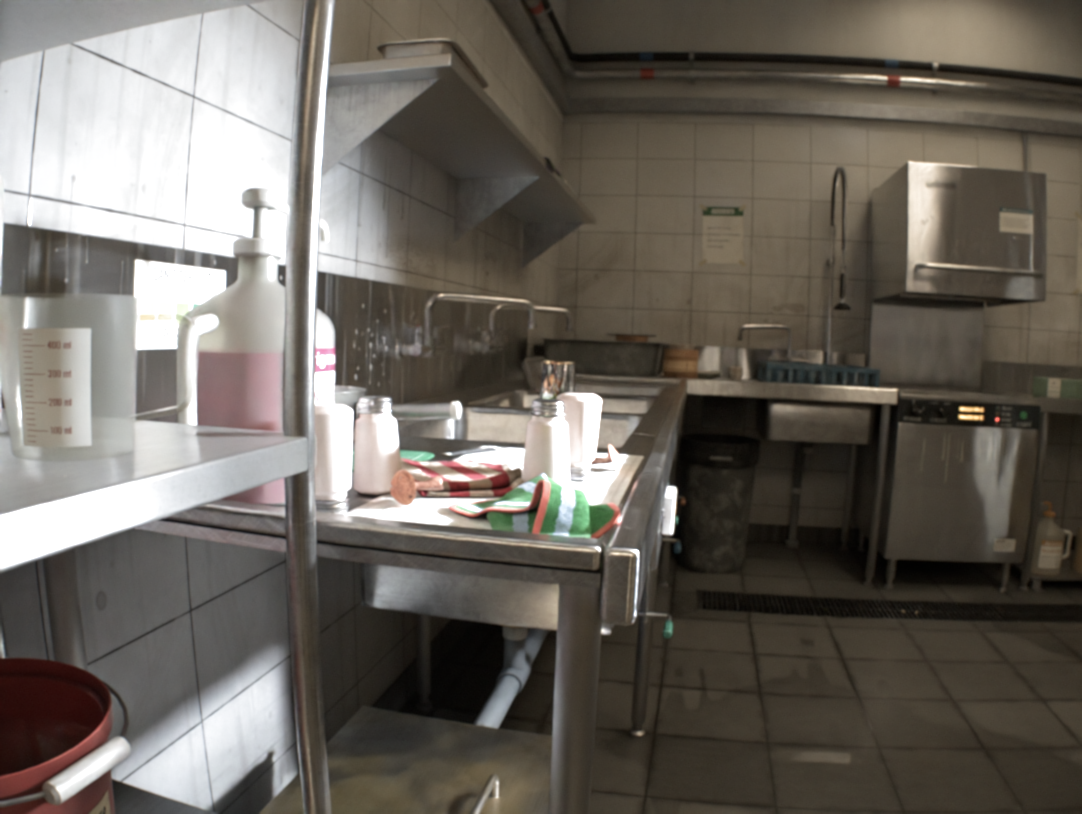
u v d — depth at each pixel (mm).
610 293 3900
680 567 3380
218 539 650
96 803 469
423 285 2037
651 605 1821
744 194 3715
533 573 590
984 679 2107
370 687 1785
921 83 3405
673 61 3728
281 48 1237
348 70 1279
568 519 669
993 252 2806
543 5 3084
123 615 935
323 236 936
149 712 979
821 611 2830
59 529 326
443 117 1569
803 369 3119
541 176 2173
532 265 3338
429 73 1281
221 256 1099
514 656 1575
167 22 934
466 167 2073
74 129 798
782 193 3674
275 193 780
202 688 1112
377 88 1331
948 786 1543
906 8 3441
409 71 1270
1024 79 3306
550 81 3339
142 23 595
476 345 2418
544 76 3271
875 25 3487
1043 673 2107
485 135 1718
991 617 2644
